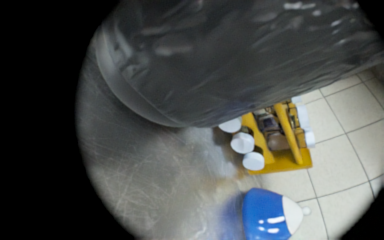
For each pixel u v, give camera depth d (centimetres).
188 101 9.0
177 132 19.3
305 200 38.4
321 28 6.1
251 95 9.3
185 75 7.6
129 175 11.4
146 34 6.4
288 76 8.2
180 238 13.0
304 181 40.8
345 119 43.8
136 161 12.5
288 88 9.3
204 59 7.0
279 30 6.1
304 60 7.3
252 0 5.4
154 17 5.9
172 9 5.7
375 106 40.9
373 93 42.9
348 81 49.2
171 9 5.7
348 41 6.5
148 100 8.8
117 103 12.7
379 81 43.5
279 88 9.0
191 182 18.1
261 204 26.0
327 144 42.9
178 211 14.5
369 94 43.5
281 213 24.7
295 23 5.9
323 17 5.7
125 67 7.6
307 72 8.1
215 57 6.9
